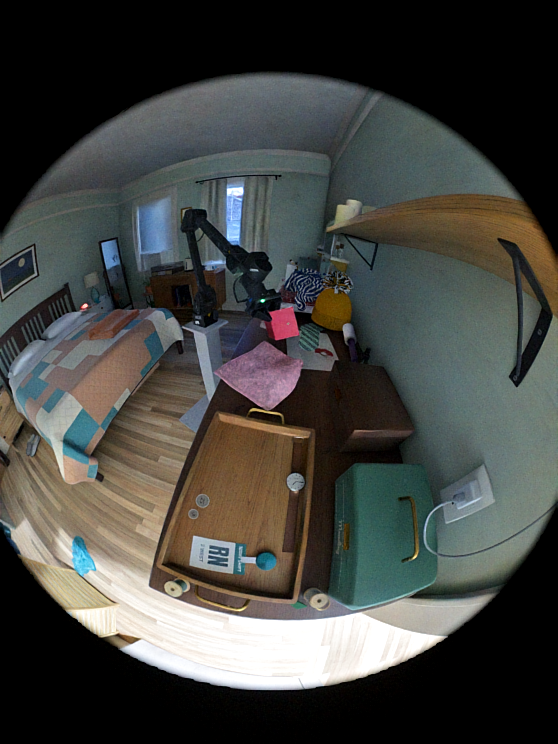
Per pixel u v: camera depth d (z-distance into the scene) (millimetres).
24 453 580
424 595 88
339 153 765
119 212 1621
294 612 124
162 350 1571
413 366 386
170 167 1209
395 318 479
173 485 960
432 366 314
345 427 337
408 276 392
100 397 890
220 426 373
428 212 90
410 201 107
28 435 740
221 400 433
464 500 131
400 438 316
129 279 2619
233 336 2333
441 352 286
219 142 853
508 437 104
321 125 490
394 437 313
